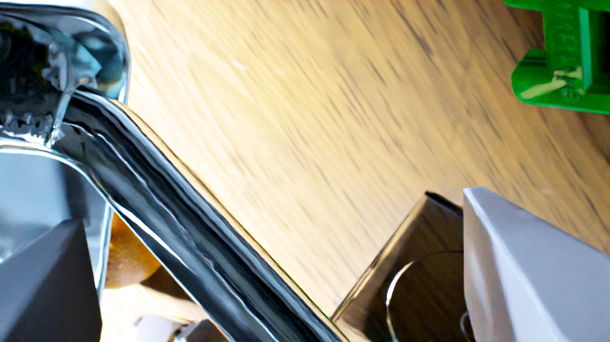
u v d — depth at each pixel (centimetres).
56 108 10.1
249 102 45.8
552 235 9.6
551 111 40.2
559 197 41.7
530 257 9.2
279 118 45.5
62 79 10.2
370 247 46.8
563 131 40.3
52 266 9.8
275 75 44.6
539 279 8.9
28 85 10.1
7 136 10.1
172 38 45.8
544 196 42.0
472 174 42.9
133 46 46.9
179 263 9.6
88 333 10.7
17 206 11.2
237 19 44.0
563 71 37.1
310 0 42.2
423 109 42.4
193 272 9.5
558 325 8.3
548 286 8.8
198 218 9.6
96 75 10.6
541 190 41.9
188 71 46.3
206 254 9.5
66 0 10.4
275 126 45.8
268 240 49.0
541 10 36.4
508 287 9.3
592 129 39.8
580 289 8.7
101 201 11.4
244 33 44.2
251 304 9.3
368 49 42.2
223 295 9.4
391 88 42.6
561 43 36.6
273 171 47.0
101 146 10.0
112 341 57.0
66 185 11.2
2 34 10.2
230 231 9.6
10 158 11.0
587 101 37.3
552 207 42.1
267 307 9.2
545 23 36.6
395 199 45.0
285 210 47.8
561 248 9.3
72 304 10.3
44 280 9.6
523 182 42.1
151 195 9.8
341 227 46.9
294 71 44.1
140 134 10.1
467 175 43.0
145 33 46.3
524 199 42.4
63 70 10.3
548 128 40.5
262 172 47.3
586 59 36.7
